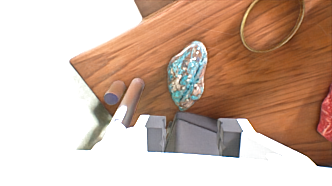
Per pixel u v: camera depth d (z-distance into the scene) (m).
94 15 0.371
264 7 0.213
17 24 0.210
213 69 0.246
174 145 0.230
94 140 0.240
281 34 0.225
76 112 0.230
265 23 0.220
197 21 0.221
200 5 0.213
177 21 0.222
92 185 0.052
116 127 0.166
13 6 0.215
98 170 0.057
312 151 0.299
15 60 0.191
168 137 0.281
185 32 0.227
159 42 0.233
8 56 0.187
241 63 0.241
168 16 0.220
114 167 0.058
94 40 0.334
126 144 0.088
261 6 0.212
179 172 0.055
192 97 0.237
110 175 0.055
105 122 0.272
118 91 0.239
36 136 0.179
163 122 0.103
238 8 0.214
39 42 0.224
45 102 0.199
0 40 0.187
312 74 0.245
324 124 0.266
